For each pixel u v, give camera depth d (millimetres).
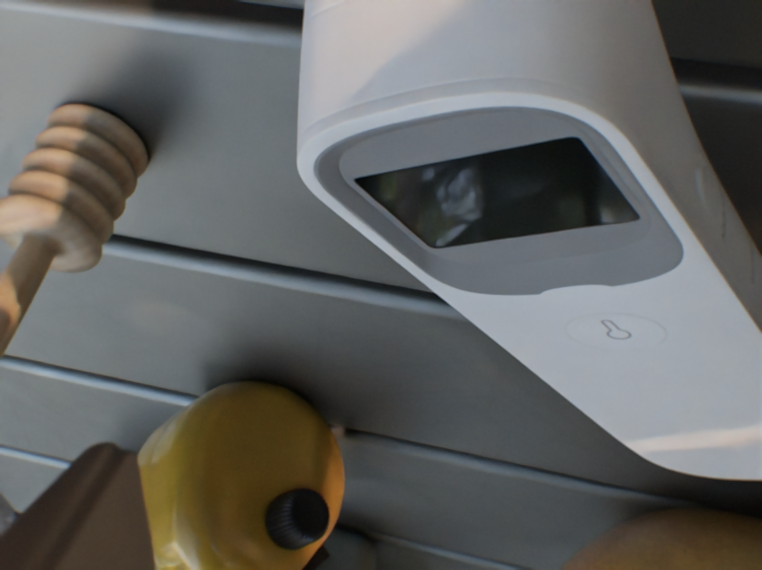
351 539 324
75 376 295
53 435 335
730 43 142
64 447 341
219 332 249
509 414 243
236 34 167
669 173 108
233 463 242
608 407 172
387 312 221
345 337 235
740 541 229
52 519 58
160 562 243
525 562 316
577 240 121
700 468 198
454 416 251
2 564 55
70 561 57
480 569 331
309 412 258
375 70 102
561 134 101
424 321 220
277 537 237
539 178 110
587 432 241
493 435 254
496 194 114
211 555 232
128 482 65
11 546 56
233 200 203
